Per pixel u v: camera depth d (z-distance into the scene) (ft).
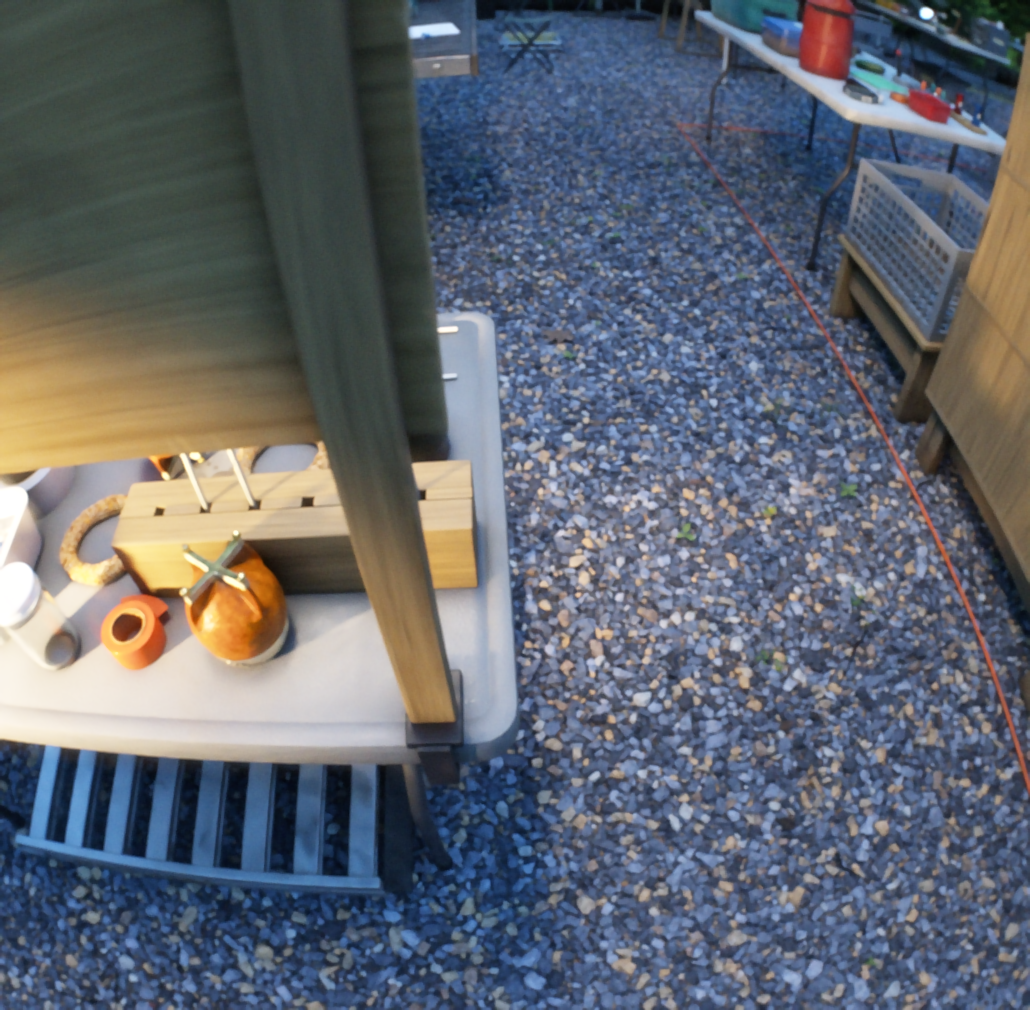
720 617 4.894
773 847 3.797
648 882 3.716
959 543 5.241
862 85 6.320
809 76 6.649
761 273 7.994
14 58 0.597
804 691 4.470
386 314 0.970
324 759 1.905
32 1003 2.918
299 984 3.301
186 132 0.743
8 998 2.904
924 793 3.891
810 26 6.359
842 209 9.401
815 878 3.611
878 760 4.095
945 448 5.493
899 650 4.616
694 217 8.939
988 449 4.591
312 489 2.074
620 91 13.239
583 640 4.850
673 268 8.029
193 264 0.894
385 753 1.873
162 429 1.118
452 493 2.047
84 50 0.621
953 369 4.975
